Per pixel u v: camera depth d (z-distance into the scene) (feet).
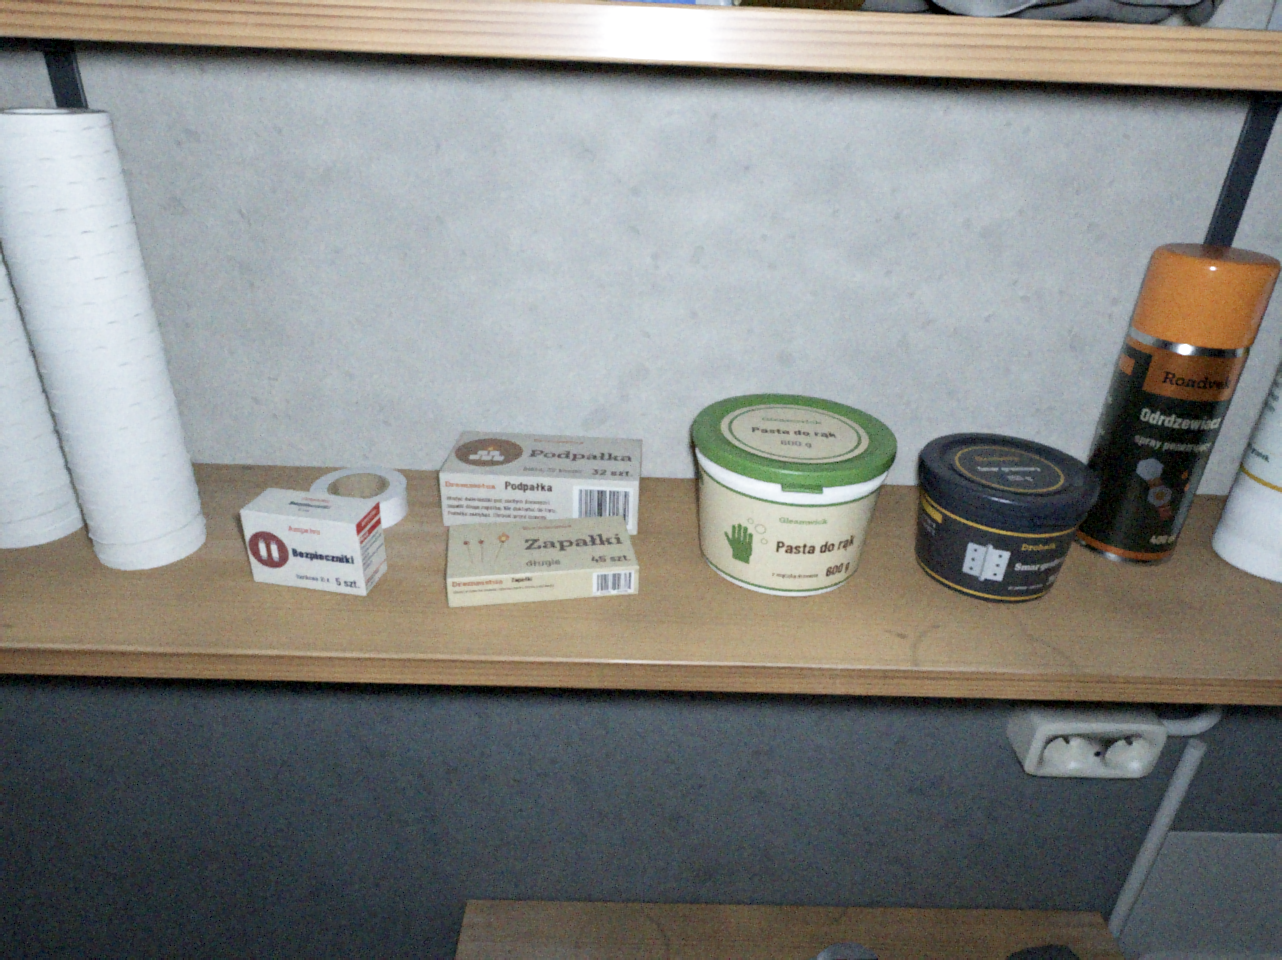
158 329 1.529
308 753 2.485
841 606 1.591
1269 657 1.499
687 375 1.954
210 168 1.739
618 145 1.724
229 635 1.442
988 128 1.714
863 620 1.553
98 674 1.426
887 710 2.425
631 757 2.502
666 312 1.885
